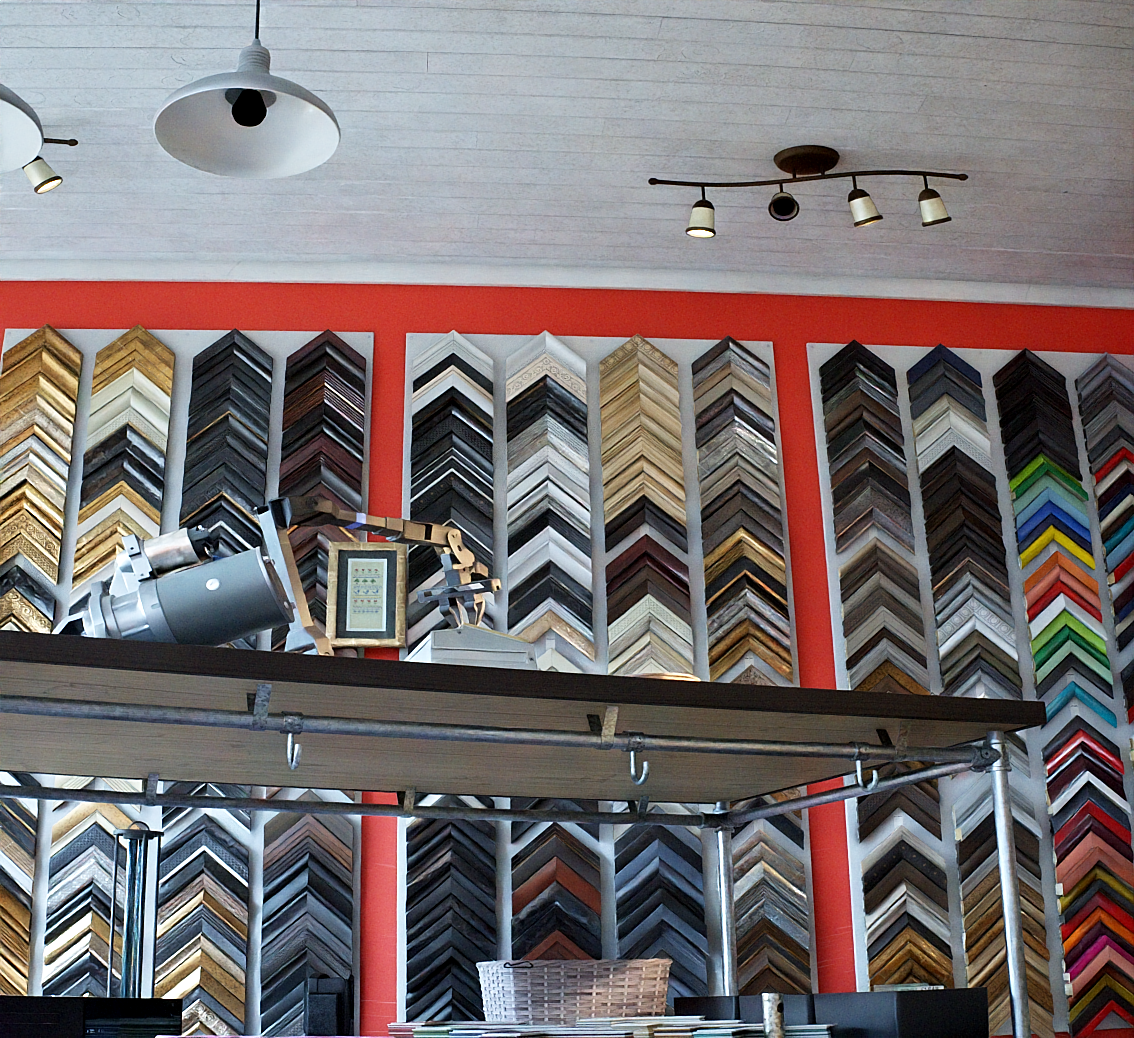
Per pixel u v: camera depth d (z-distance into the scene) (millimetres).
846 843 4053
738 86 3688
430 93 3702
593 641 4191
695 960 3875
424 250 4498
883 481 4423
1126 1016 3882
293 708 2188
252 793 3954
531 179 4114
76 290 4464
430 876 3887
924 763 4125
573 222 4352
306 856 3887
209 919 3803
